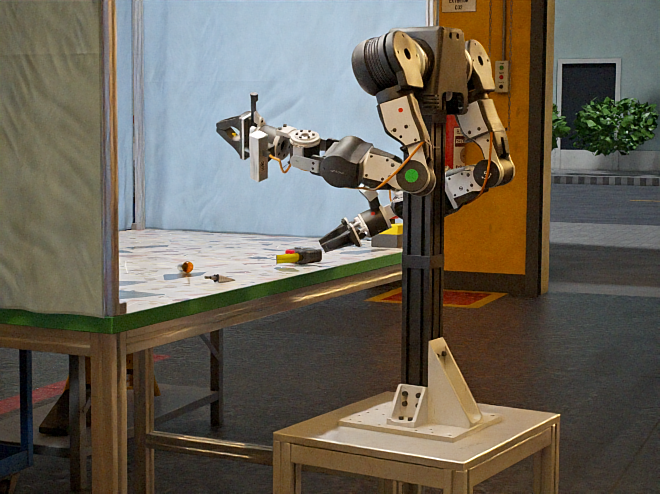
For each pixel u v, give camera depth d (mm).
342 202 3221
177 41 3400
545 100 7785
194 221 3442
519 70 7823
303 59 3238
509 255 7949
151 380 3492
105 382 1988
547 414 2627
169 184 3441
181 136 3427
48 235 1977
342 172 2319
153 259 2747
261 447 3351
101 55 1904
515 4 7796
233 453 3372
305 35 3229
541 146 7808
